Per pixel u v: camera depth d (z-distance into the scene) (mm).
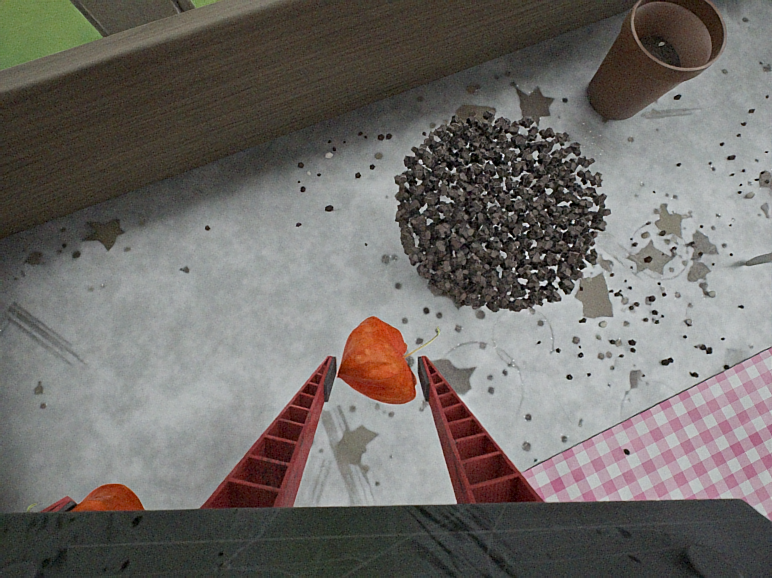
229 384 264
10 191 237
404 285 282
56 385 260
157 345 267
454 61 299
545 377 273
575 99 316
